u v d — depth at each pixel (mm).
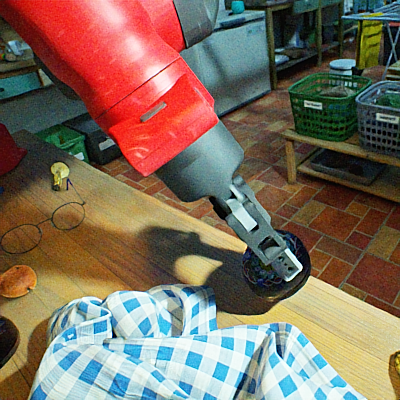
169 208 561
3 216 568
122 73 240
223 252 467
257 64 3456
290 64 4033
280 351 322
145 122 232
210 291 360
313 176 2283
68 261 467
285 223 1891
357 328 358
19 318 390
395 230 1788
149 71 247
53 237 513
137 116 245
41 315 391
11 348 349
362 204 1992
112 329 310
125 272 446
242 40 3200
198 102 223
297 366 301
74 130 2549
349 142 1899
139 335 296
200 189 288
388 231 1783
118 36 235
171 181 288
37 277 443
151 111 236
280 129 2962
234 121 3184
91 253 480
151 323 298
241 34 3169
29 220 554
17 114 2414
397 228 1799
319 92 2202
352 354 334
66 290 422
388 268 1573
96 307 310
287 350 300
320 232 1811
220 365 276
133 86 243
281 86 3984
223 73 3110
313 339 351
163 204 572
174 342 276
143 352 271
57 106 2636
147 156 217
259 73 3516
